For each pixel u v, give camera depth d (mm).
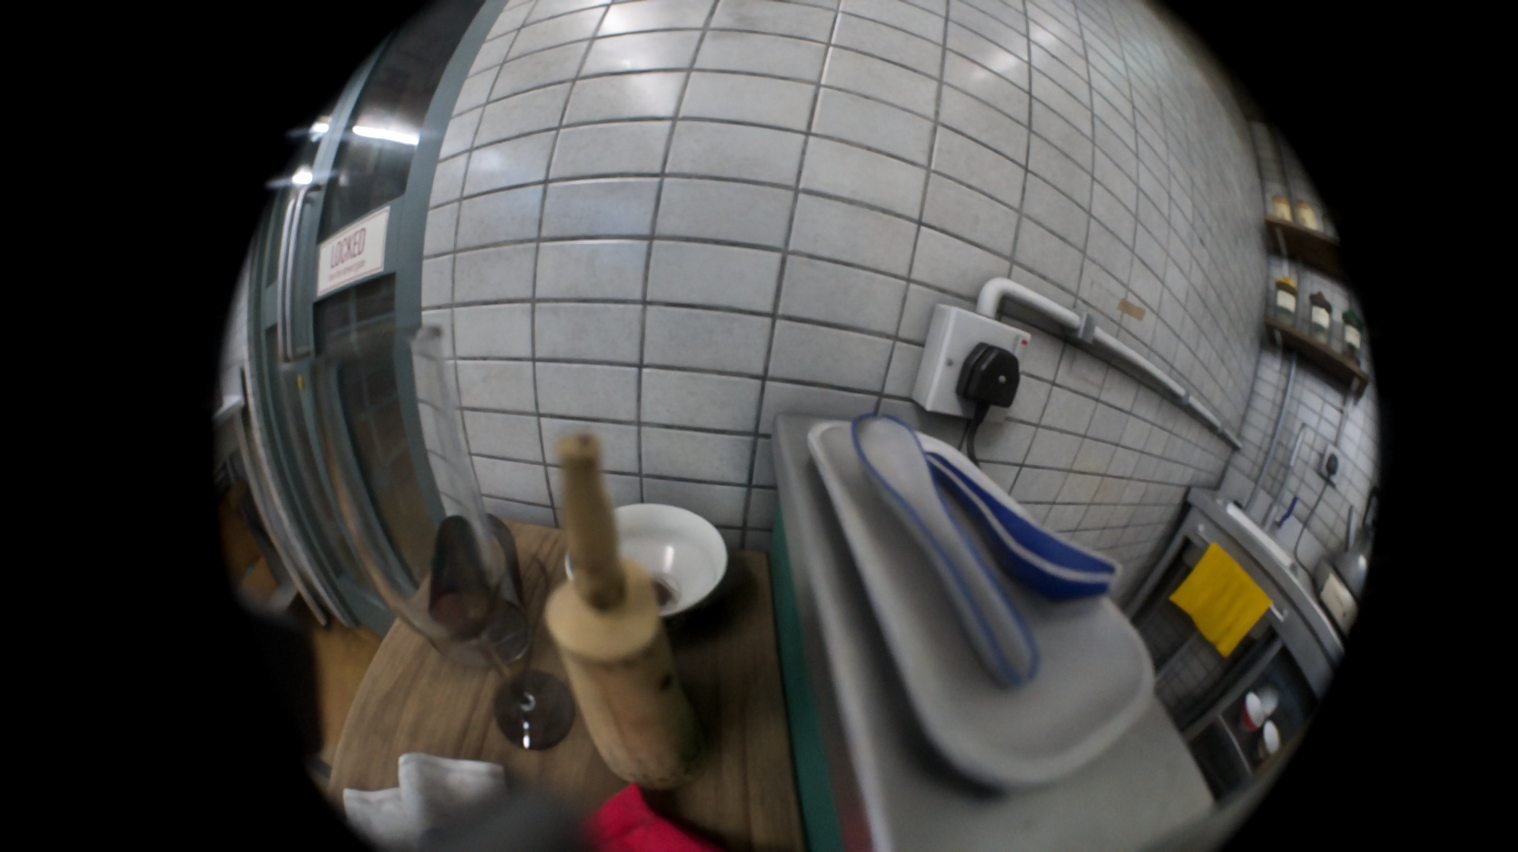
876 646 95
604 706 91
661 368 260
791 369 275
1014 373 235
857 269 245
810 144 196
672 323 246
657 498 311
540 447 272
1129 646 78
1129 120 157
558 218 192
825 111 183
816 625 108
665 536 280
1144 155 180
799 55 154
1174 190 197
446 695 113
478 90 100
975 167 209
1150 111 137
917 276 252
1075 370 308
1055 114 174
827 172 208
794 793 137
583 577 81
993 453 339
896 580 115
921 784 55
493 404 246
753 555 321
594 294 225
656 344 251
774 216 220
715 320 250
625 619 92
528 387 246
